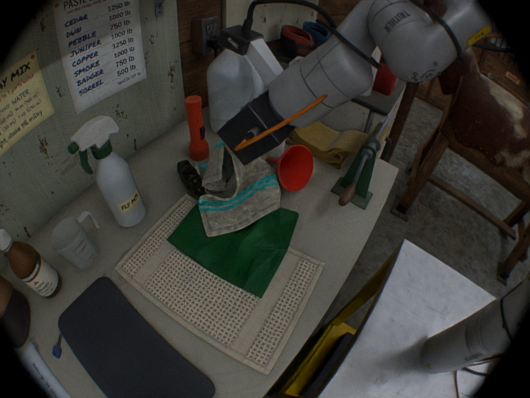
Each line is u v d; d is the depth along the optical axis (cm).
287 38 79.6
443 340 32.2
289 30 84.6
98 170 39.0
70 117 43.2
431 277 49.0
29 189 40.3
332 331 98.2
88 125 33.2
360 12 19.3
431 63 16.6
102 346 32.2
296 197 56.6
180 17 54.4
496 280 128.6
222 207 51.8
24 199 39.7
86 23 34.1
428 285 47.7
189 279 42.7
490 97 96.9
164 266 43.9
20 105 30.8
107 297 38.4
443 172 206.7
